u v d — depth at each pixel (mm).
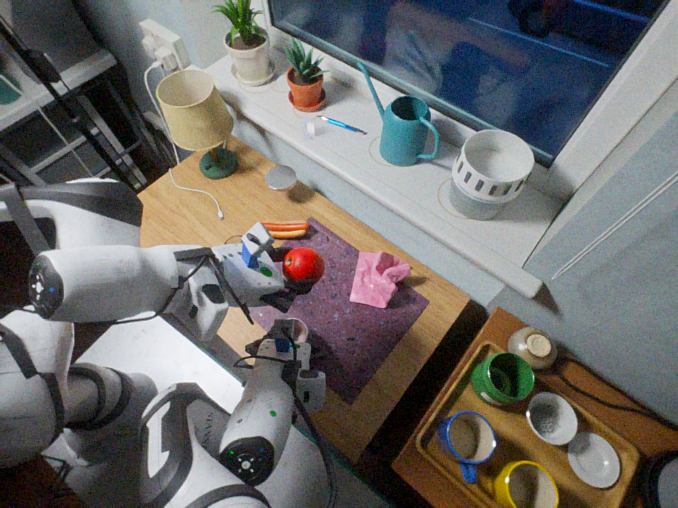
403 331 863
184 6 907
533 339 764
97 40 1470
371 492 821
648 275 566
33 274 392
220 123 926
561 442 670
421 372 1534
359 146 900
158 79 1332
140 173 1967
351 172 862
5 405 556
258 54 932
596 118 650
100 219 460
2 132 1391
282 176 980
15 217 433
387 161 870
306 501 815
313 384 604
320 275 636
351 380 812
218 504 333
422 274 935
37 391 585
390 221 958
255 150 1206
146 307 439
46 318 386
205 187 1075
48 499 1339
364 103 972
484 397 719
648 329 641
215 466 384
